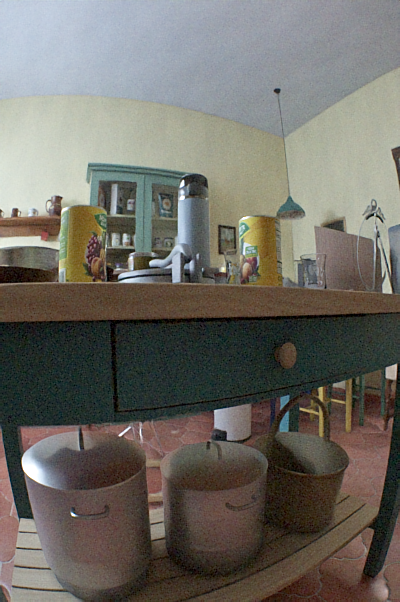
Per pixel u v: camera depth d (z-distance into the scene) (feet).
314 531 2.558
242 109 11.427
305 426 8.126
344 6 5.106
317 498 2.507
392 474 2.402
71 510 1.619
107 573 1.721
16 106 8.503
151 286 1.193
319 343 1.755
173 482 2.300
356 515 2.658
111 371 1.279
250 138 12.639
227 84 9.850
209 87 10.055
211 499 2.163
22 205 8.850
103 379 1.264
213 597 1.899
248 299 1.371
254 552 2.314
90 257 1.360
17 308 0.978
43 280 1.471
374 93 8.061
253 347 1.555
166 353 1.368
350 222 10.168
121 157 10.314
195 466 2.452
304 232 12.656
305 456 3.471
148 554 2.081
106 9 5.840
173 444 7.469
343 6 5.122
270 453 2.867
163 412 1.370
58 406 1.178
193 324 1.423
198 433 8.229
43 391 1.153
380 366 2.085
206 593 1.981
